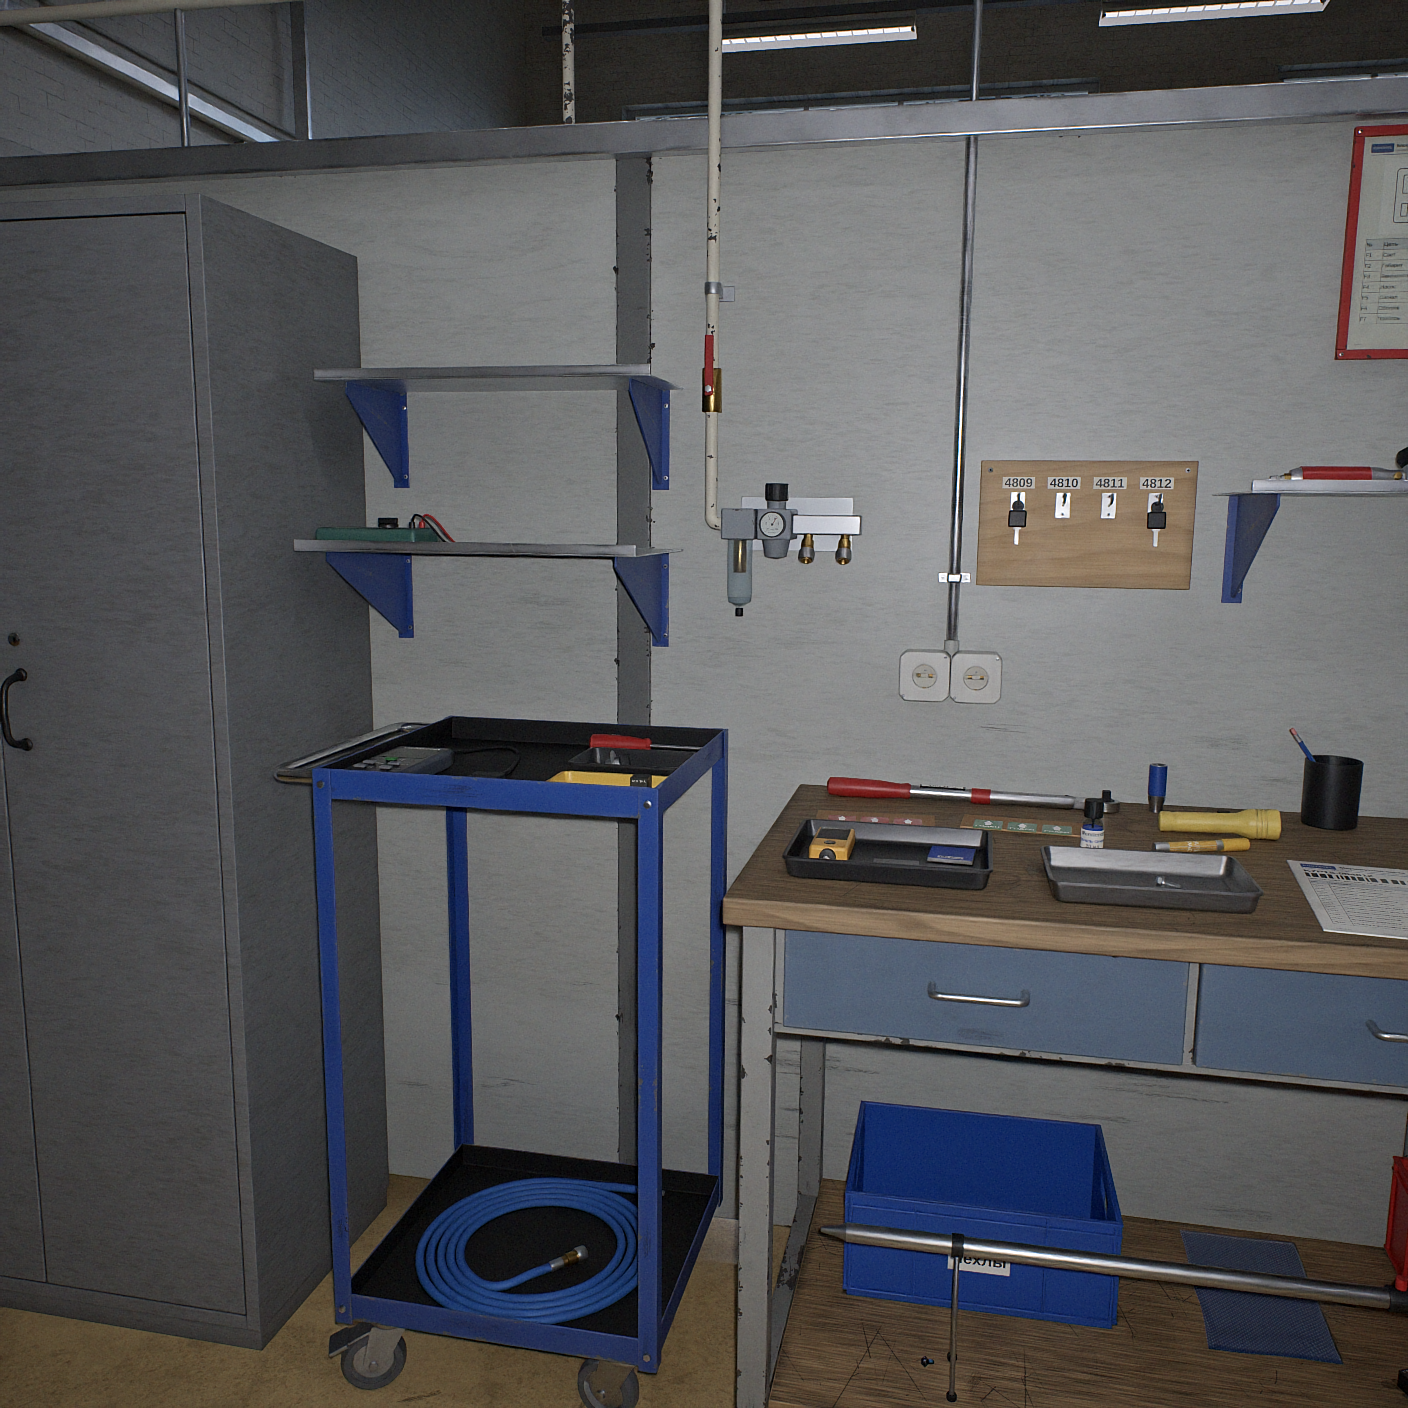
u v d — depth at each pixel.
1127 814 1.937
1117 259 1.905
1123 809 1.969
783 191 1.995
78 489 1.835
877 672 2.081
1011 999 1.444
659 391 2.064
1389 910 1.474
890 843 1.742
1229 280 1.876
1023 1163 2.085
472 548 1.879
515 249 2.103
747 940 1.538
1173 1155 2.099
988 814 1.928
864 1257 1.860
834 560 2.068
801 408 2.042
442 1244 2.045
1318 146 1.824
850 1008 1.523
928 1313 1.833
